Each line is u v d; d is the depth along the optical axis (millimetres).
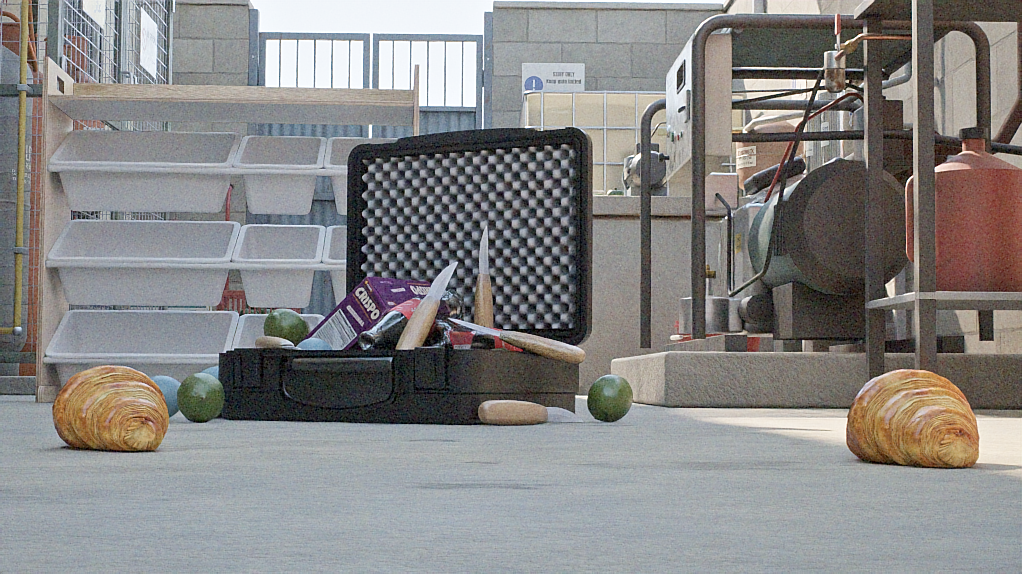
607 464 1059
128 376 1253
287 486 824
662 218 5865
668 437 1571
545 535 572
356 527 599
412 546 532
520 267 2296
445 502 723
